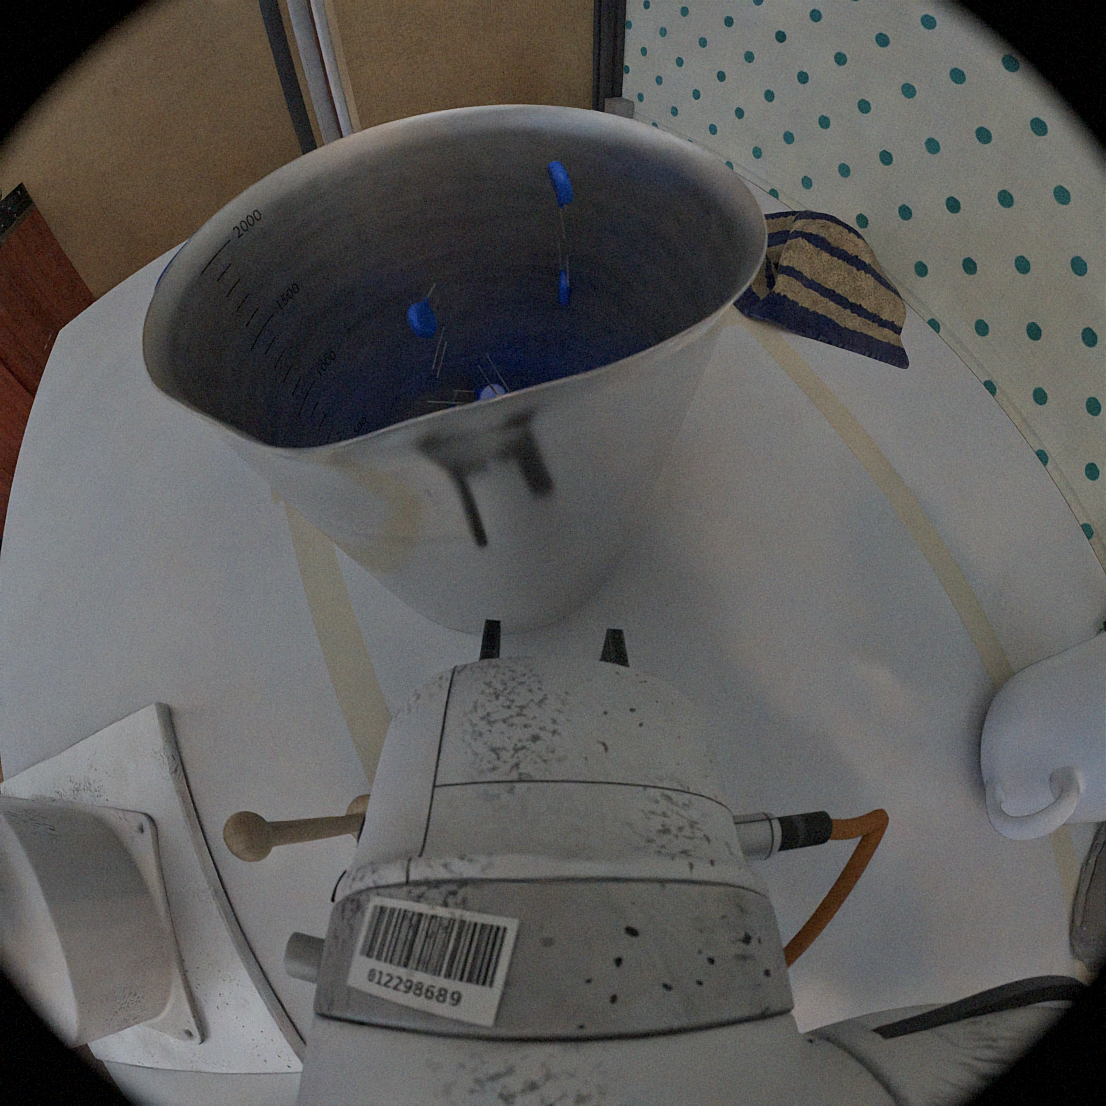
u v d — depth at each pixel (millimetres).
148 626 217
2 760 174
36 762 178
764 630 212
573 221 156
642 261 150
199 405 90
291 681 206
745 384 270
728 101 343
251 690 204
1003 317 234
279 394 150
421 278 180
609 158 127
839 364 280
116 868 134
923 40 135
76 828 131
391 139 125
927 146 205
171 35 529
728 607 217
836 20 178
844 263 263
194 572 229
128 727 183
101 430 281
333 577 226
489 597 151
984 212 199
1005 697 162
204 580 227
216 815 179
